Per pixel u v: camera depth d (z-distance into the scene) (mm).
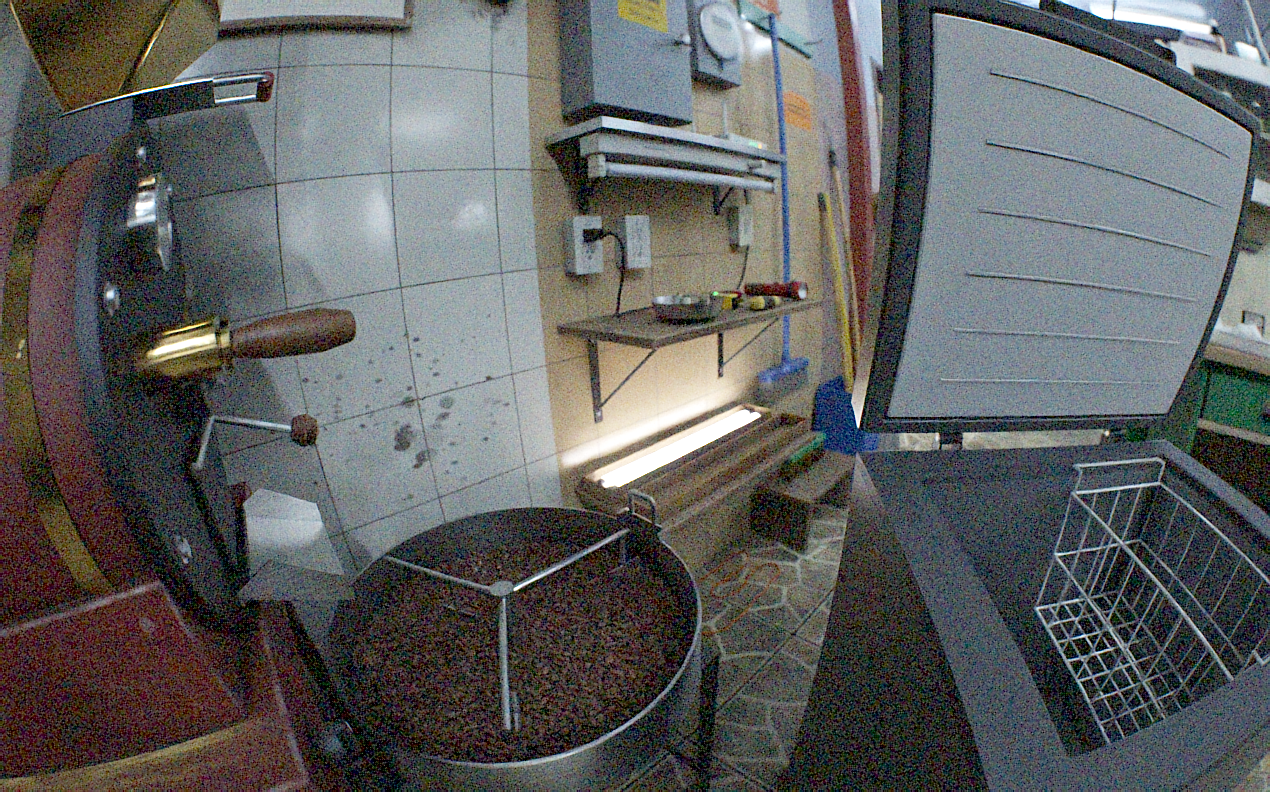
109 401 135
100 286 132
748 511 1709
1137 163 299
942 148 363
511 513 823
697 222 1245
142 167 200
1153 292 372
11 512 85
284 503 442
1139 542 462
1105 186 329
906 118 357
